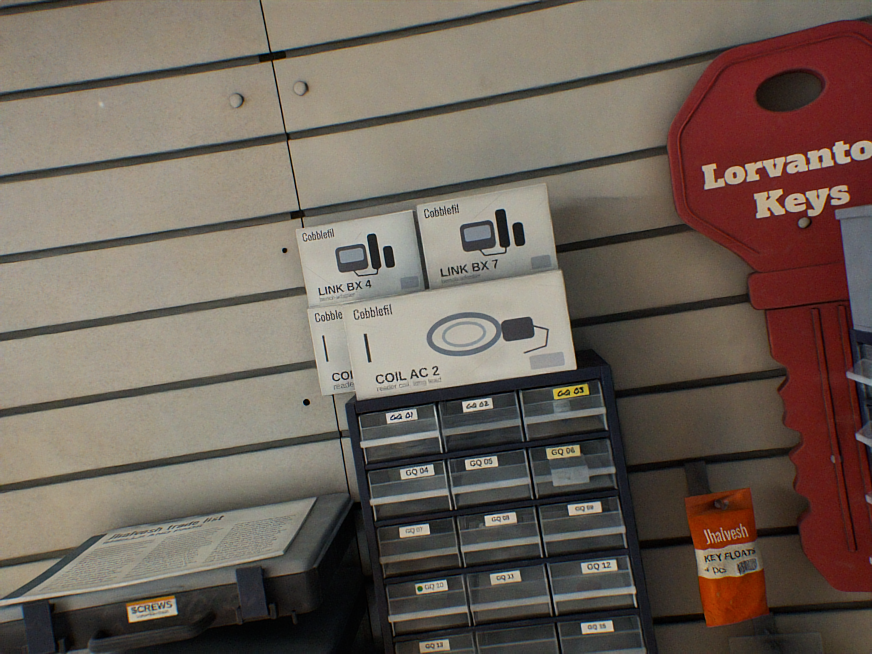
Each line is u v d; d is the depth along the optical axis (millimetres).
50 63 1052
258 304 1061
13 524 1110
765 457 1033
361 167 1035
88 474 1108
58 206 1068
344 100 1029
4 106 1061
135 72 1046
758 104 995
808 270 947
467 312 893
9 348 1089
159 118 1049
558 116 1012
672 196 1011
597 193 1017
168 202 1057
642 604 906
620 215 1017
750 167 952
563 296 881
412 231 973
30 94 1068
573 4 1000
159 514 1095
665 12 993
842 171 927
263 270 1056
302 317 1058
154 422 1085
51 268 1076
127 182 1059
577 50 1004
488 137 1020
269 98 1036
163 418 1084
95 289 1074
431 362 902
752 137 949
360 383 913
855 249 839
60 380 1089
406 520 918
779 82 991
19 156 1066
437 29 1024
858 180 924
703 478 1037
